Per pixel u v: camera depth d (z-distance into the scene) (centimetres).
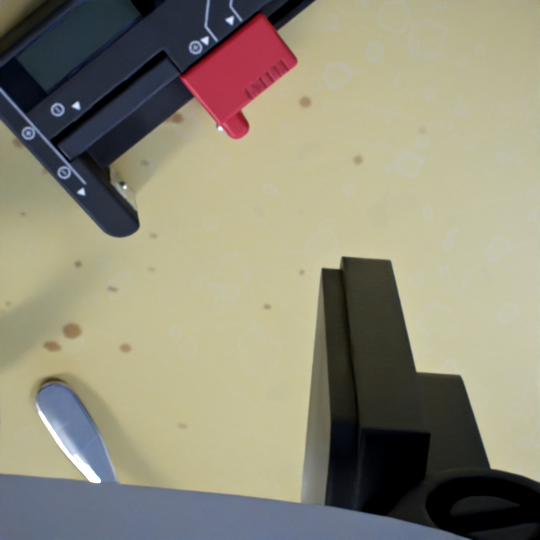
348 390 8.8
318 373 10.6
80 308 30.9
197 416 32.9
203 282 31.3
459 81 30.3
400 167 31.0
